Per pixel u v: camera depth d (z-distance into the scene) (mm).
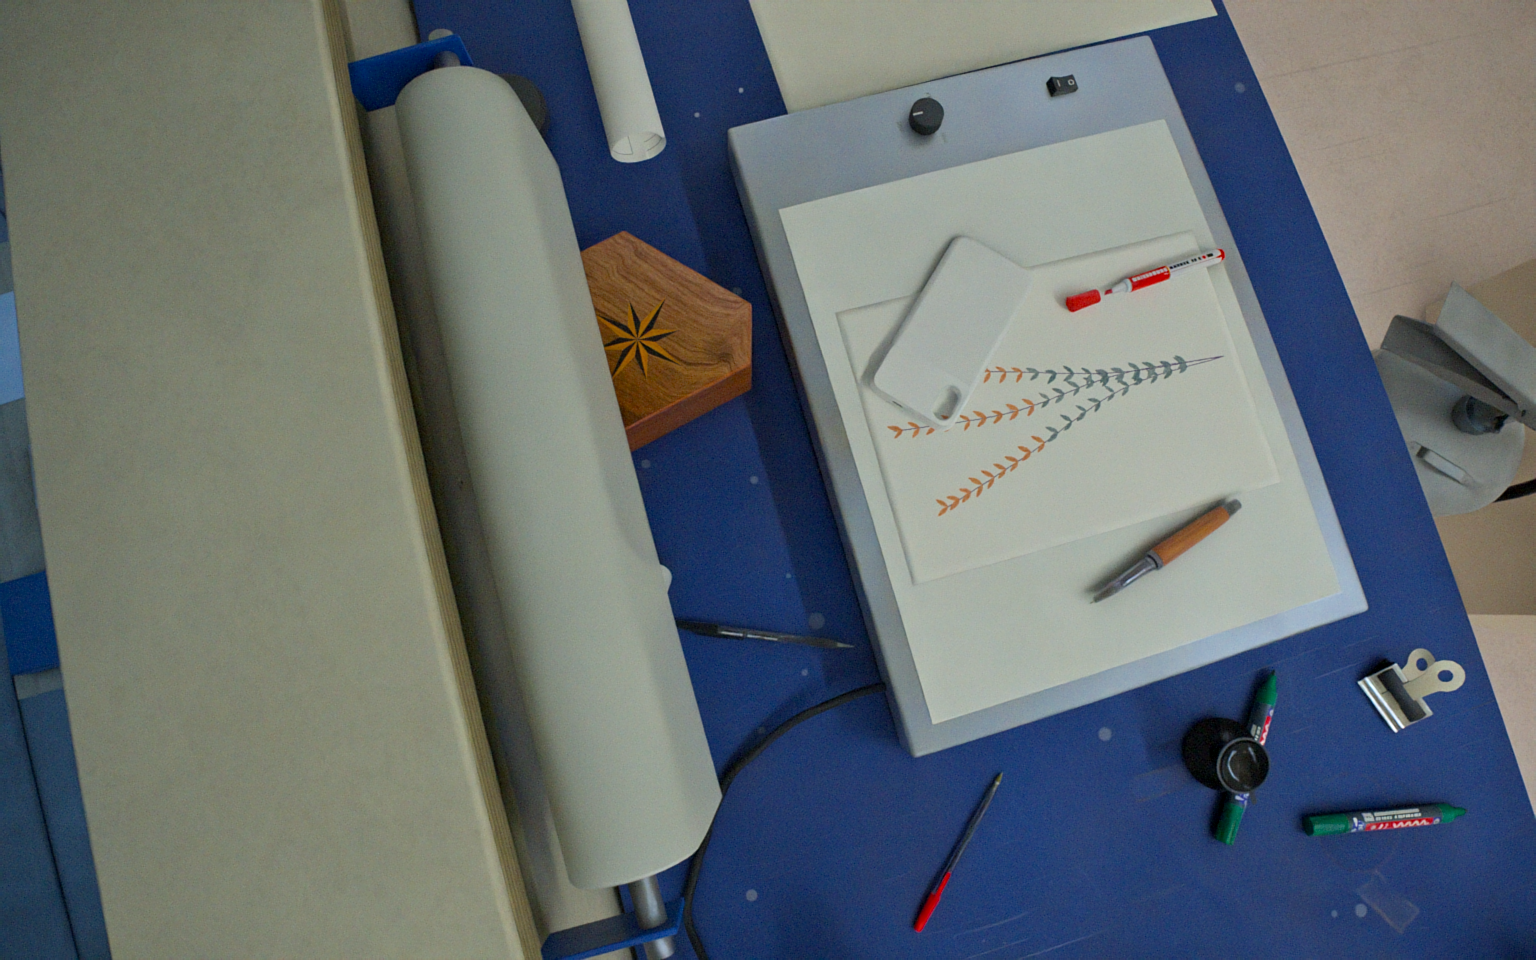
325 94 426
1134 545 609
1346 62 1585
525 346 449
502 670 518
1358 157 1552
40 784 4449
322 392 401
